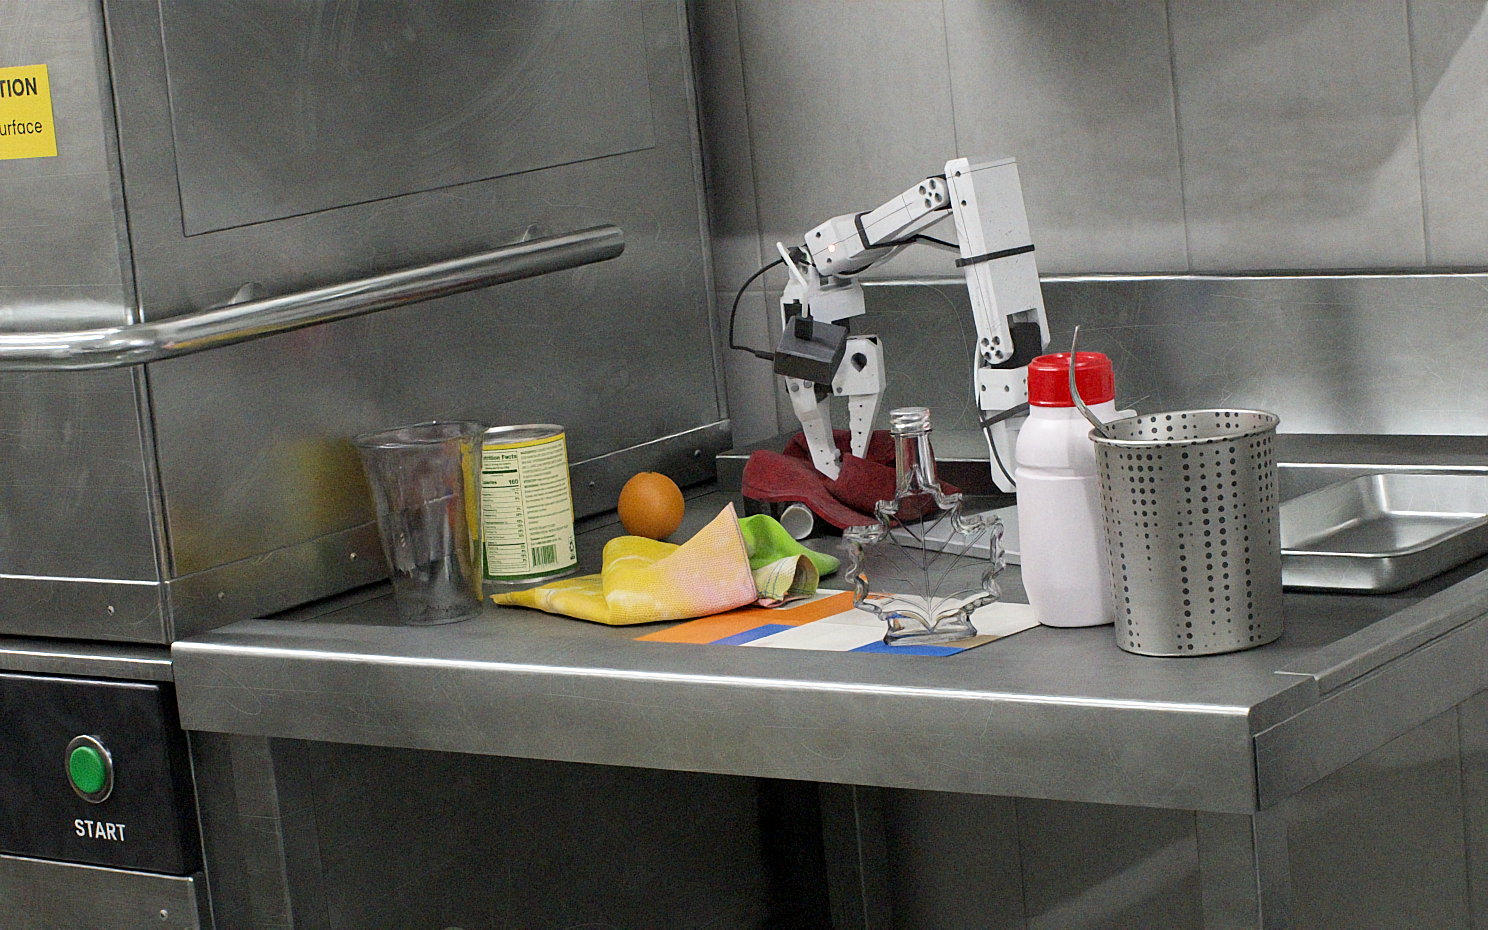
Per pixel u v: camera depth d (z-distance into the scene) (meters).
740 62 2.963
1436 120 2.604
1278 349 2.693
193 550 2.465
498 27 2.702
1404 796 2.728
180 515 2.454
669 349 2.878
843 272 2.626
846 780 2.091
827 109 2.921
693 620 2.377
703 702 2.143
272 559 2.522
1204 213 2.734
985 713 2.024
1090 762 1.988
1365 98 2.635
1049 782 2.007
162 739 2.428
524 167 2.729
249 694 2.371
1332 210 2.669
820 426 2.655
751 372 3.019
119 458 2.444
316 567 2.558
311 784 2.442
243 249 2.497
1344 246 2.669
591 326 2.800
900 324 2.892
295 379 2.541
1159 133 2.744
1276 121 2.682
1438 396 2.621
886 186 2.902
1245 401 2.719
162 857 2.450
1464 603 2.131
